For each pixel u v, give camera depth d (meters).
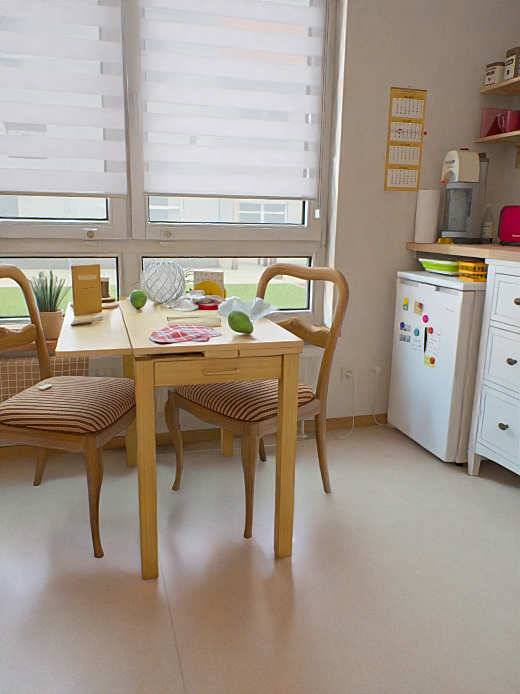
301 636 1.495
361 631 1.518
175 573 1.749
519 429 2.156
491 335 2.285
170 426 2.199
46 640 1.464
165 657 1.415
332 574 1.759
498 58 2.779
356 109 2.637
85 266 1.991
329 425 2.966
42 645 1.447
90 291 2.024
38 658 1.404
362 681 1.353
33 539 1.917
